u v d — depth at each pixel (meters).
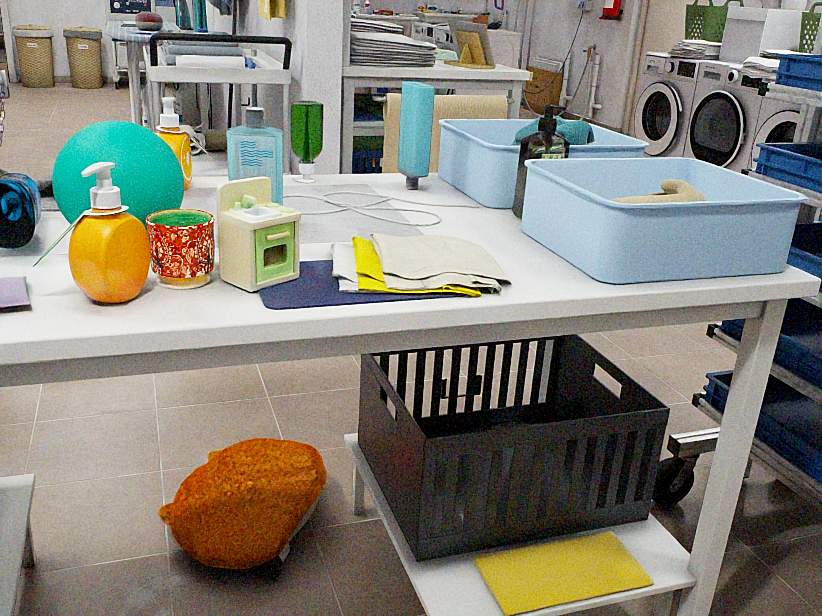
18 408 2.262
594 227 1.137
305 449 1.936
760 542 1.886
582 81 7.735
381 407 1.606
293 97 2.918
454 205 1.493
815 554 1.856
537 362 1.895
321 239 1.257
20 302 0.930
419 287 1.046
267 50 3.387
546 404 1.951
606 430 1.484
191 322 0.932
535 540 1.533
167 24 4.584
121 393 2.375
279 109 3.212
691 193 1.262
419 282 1.063
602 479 1.726
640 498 1.623
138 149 1.087
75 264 0.933
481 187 1.501
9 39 8.177
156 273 1.022
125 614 1.563
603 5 7.023
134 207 1.086
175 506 1.764
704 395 1.931
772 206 1.171
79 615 1.554
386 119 2.822
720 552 1.431
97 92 8.031
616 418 1.481
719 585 1.738
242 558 1.644
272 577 1.647
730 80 4.762
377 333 1.004
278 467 1.853
